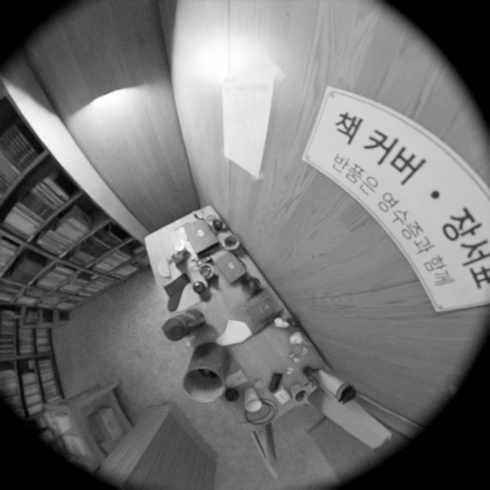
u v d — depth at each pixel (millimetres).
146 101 464
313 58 59
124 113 445
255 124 243
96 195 543
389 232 102
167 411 445
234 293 650
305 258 329
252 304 573
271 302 566
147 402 518
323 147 148
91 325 937
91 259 789
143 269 1388
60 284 625
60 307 780
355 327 198
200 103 367
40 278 445
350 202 154
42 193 257
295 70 92
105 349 805
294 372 377
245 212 554
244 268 728
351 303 206
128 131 549
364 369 149
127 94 364
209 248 767
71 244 567
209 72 218
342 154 127
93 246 729
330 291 271
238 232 767
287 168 247
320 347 405
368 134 78
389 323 104
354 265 183
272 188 327
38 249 339
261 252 601
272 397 305
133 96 394
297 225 307
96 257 818
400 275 91
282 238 396
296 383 335
